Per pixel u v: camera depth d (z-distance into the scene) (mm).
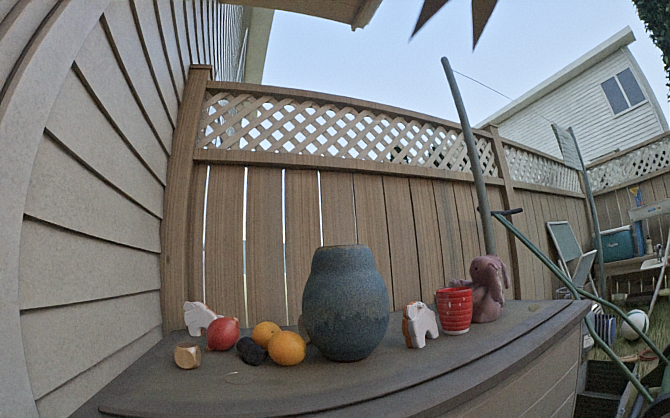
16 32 95
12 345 102
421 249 1117
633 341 807
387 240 1069
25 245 164
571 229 1698
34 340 148
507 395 332
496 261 697
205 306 590
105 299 363
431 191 1220
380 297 415
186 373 325
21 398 84
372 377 336
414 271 1079
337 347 385
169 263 723
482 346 386
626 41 3258
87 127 297
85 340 262
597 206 1968
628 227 1407
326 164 1014
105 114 354
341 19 1371
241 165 932
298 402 267
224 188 890
